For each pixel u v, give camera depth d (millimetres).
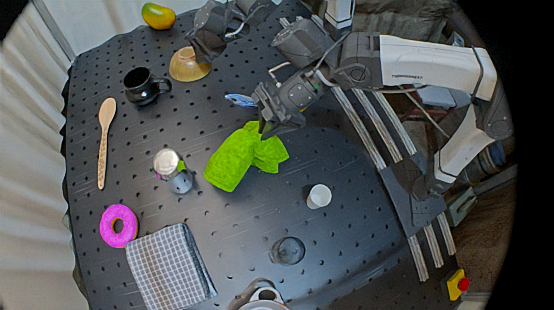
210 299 492
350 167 596
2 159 332
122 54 744
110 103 655
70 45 700
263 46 738
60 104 650
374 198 568
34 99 485
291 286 502
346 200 567
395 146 596
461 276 431
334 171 592
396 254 517
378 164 581
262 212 559
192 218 554
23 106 423
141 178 585
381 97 652
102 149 597
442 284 467
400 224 543
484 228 844
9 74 360
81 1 554
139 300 485
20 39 405
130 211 528
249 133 484
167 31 778
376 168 605
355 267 512
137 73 615
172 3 755
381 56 251
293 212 558
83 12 599
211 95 667
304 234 541
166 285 444
